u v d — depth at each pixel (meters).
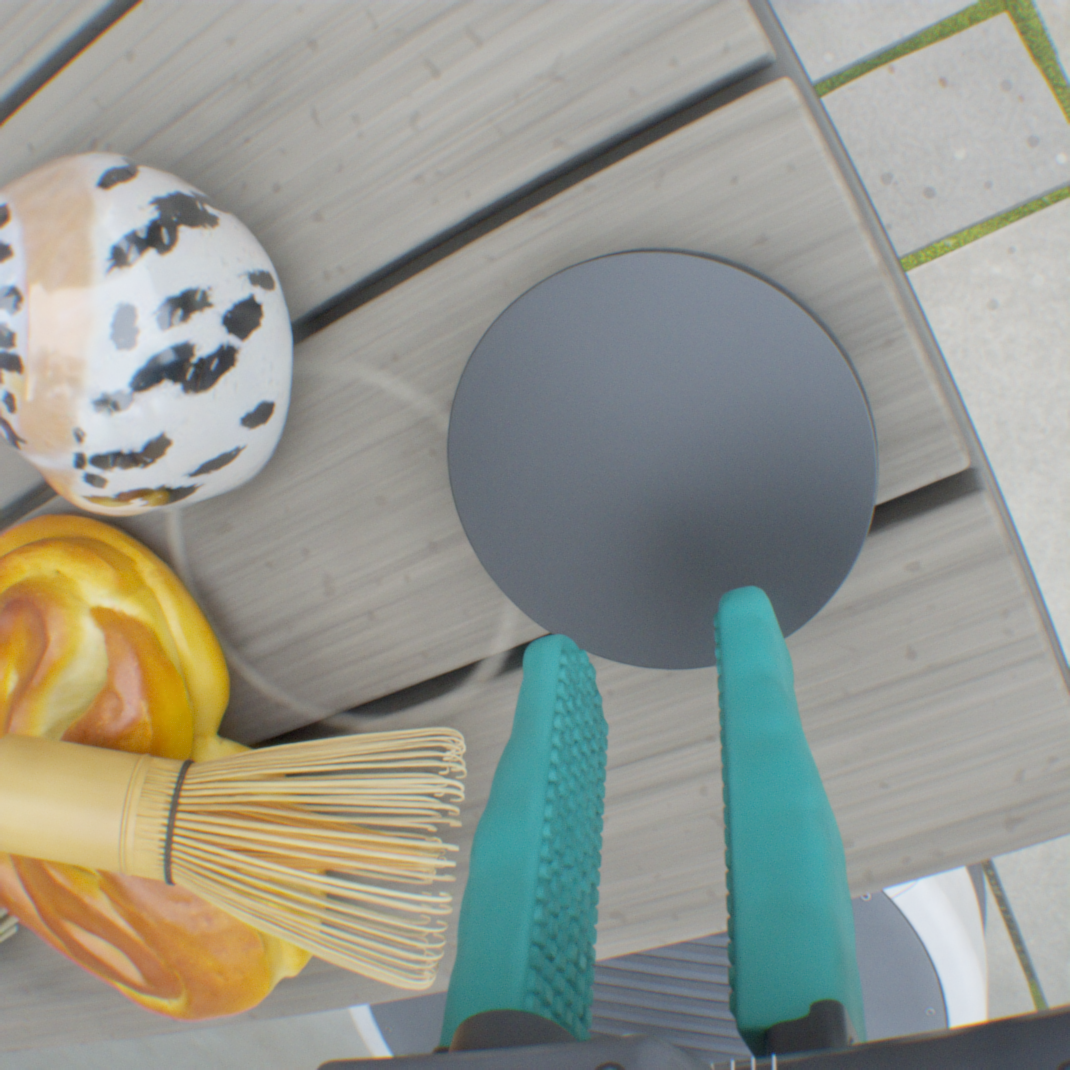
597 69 0.210
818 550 0.209
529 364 0.214
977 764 0.235
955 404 0.232
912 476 0.219
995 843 0.240
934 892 0.671
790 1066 0.091
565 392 0.214
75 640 0.255
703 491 0.212
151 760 0.241
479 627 0.262
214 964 0.269
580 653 0.180
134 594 0.262
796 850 0.124
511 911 0.134
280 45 0.228
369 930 0.223
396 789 0.230
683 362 0.205
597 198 0.219
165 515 0.280
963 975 0.679
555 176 0.233
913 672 0.232
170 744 0.262
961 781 0.237
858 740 0.242
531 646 0.175
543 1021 0.087
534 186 0.233
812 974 0.111
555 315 0.209
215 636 0.276
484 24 0.214
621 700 0.257
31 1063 1.537
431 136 0.225
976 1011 0.687
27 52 0.247
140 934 0.268
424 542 0.259
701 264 0.197
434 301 0.238
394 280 0.262
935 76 0.735
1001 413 0.802
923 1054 0.087
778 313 0.196
